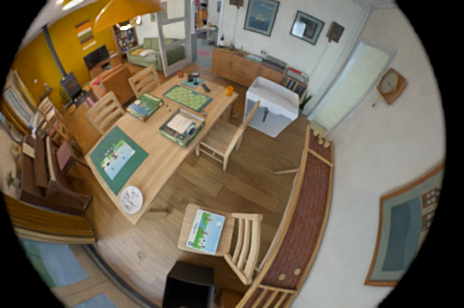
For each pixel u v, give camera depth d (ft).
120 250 3.051
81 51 5.374
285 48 5.744
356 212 1.587
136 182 2.555
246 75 7.331
